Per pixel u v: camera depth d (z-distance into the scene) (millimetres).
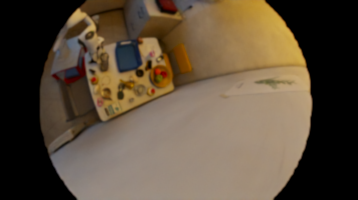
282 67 452
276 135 85
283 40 310
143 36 1242
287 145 55
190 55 1303
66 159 175
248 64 795
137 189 93
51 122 547
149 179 110
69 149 298
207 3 710
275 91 196
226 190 63
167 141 200
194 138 179
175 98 660
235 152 108
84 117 1063
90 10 580
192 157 133
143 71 902
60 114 746
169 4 796
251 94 263
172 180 102
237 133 141
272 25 322
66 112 429
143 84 865
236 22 647
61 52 303
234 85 449
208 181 84
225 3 567
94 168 144
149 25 1000
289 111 97
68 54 443
